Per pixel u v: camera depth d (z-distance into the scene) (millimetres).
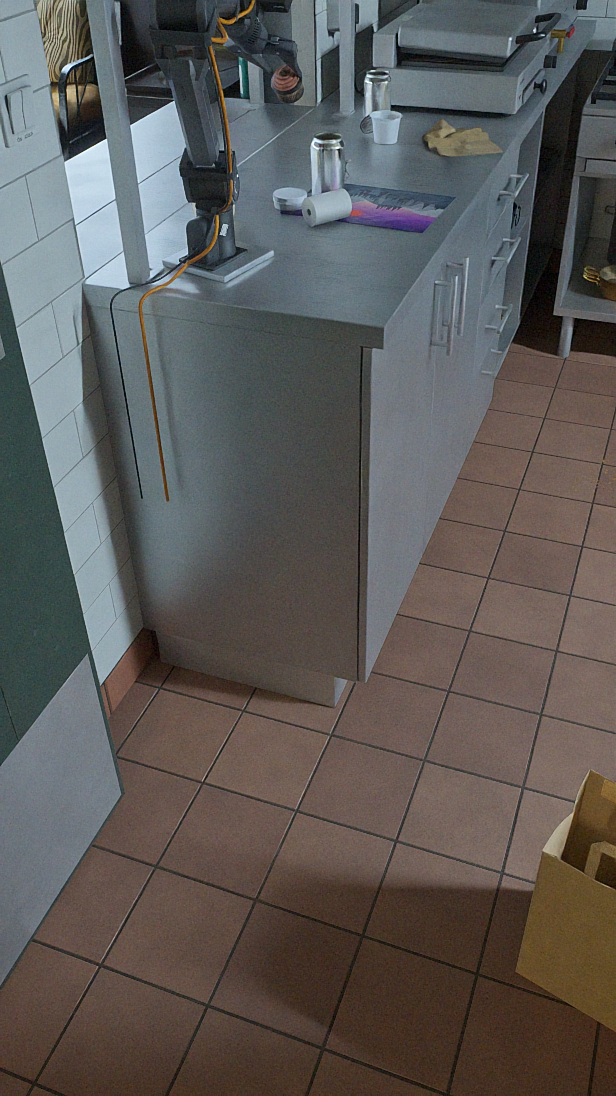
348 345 1540
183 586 2034
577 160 2913
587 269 3448
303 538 1829
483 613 2329
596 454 2858
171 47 1416
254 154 2195
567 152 3592
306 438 1683
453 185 2002
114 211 1923
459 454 2554
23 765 1532
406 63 2400
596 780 1525
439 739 2029
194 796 1929
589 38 3194
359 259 1707
